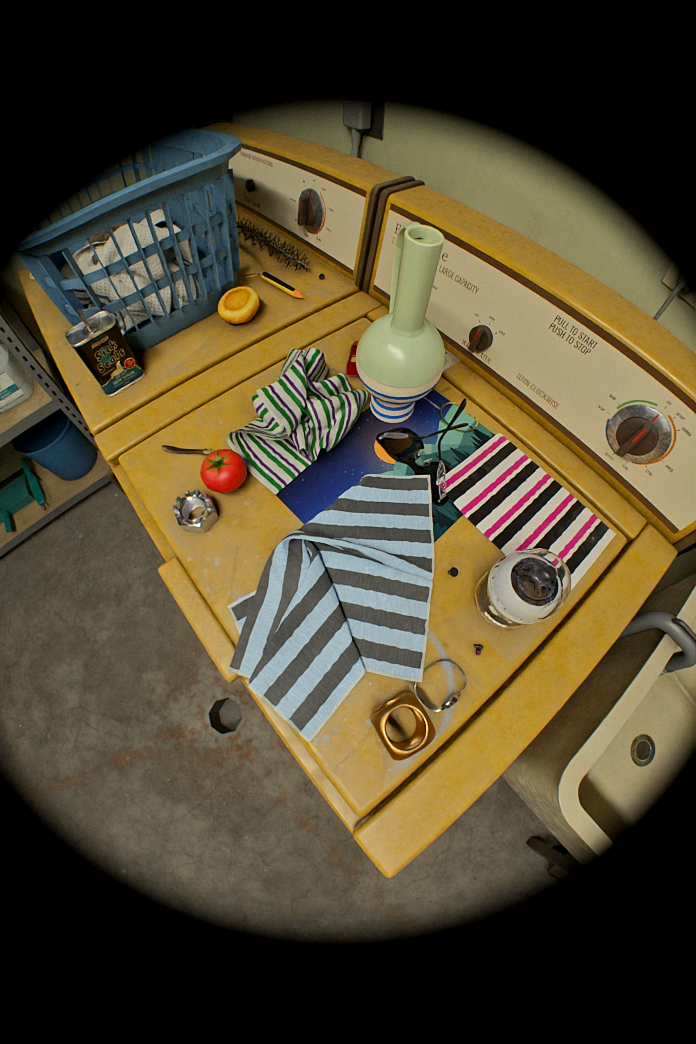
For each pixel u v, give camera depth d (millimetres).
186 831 1040
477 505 477
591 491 491
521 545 455
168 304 630
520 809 1062
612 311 409
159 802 1074
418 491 483
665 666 495
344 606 425
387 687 390
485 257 472
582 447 507
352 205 587
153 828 1039
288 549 422
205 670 1253
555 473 501
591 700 530
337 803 363
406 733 370
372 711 380
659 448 415
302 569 422
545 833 1024
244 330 626
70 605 1343
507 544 455
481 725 374
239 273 701
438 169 619
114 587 1374
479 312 525
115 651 1275
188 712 1195
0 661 1244
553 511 474
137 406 563
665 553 452
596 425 475
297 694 384
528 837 1023
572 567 442
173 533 465
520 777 546
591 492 490
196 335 623
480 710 392
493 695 407
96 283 614
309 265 709
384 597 422
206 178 446
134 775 1106
